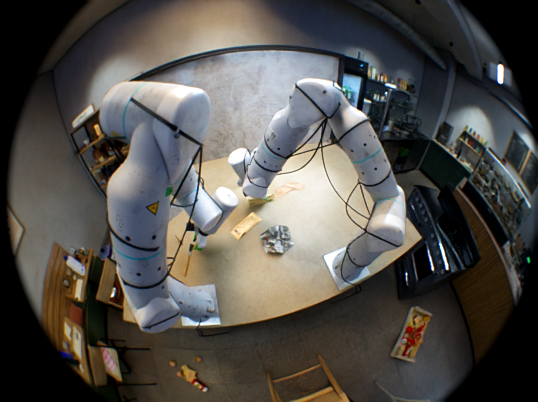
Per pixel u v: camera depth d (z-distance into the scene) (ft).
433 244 2.636
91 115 2.324
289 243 2.351
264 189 1.862
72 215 2.856
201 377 2.004
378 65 5.086
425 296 3.159
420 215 3.511
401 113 7.594
